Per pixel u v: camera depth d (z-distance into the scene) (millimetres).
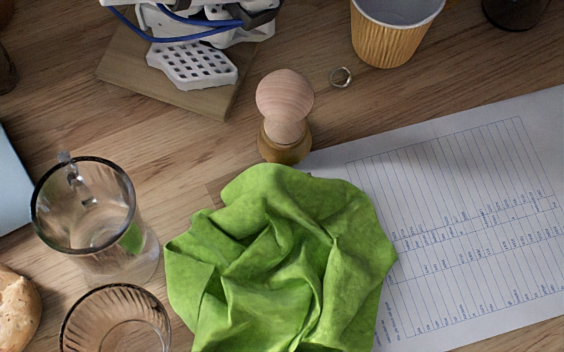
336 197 681
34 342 639
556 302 663
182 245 671
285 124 648
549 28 770
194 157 707
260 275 661
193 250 670
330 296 627
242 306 610
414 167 708
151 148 709
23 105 722
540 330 655
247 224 645
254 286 649
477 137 721
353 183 700
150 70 724
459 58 754
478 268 673
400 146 716
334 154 711
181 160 705
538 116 732
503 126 726
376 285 656
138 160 704
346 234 661
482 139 721
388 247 672
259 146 700
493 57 756
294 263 644
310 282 629
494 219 691
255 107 728
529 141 721
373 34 684
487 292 665
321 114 727
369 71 746
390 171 706
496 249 680
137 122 719
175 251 668
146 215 684
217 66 708
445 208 694
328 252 673
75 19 759
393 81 743
